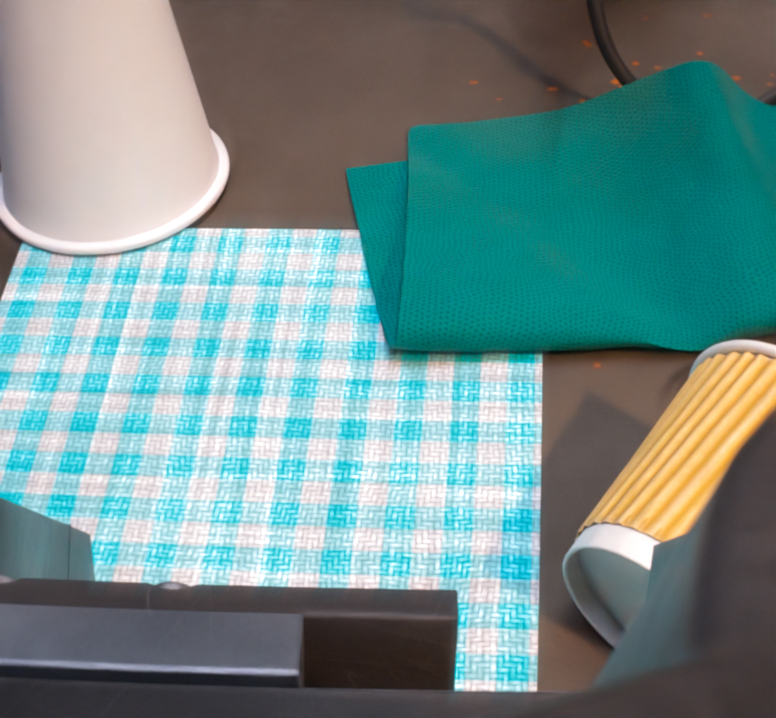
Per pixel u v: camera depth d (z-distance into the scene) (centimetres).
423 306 42.6
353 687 13.6
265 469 40.9
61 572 21.9
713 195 45.6
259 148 51.1
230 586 13.6
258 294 45.7
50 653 12.7
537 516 39.3
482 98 52.5
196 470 41.0
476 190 48.4
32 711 12.0
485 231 46.3
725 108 47.5
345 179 49.7
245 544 39.1
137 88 44.9
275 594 13.5
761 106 49.9
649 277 45.1
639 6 56.2
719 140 46.7
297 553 38.8
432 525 39.2
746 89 52.2
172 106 46.2
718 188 45.6
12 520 18.8
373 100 52.7
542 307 42.9
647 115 48.6
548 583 38.0
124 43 43.9
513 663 36.2
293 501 40.0
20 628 12.9
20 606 13.2
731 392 34.7
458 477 40.3
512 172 49.0
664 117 48.2
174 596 13.4
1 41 44.1
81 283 46.5
